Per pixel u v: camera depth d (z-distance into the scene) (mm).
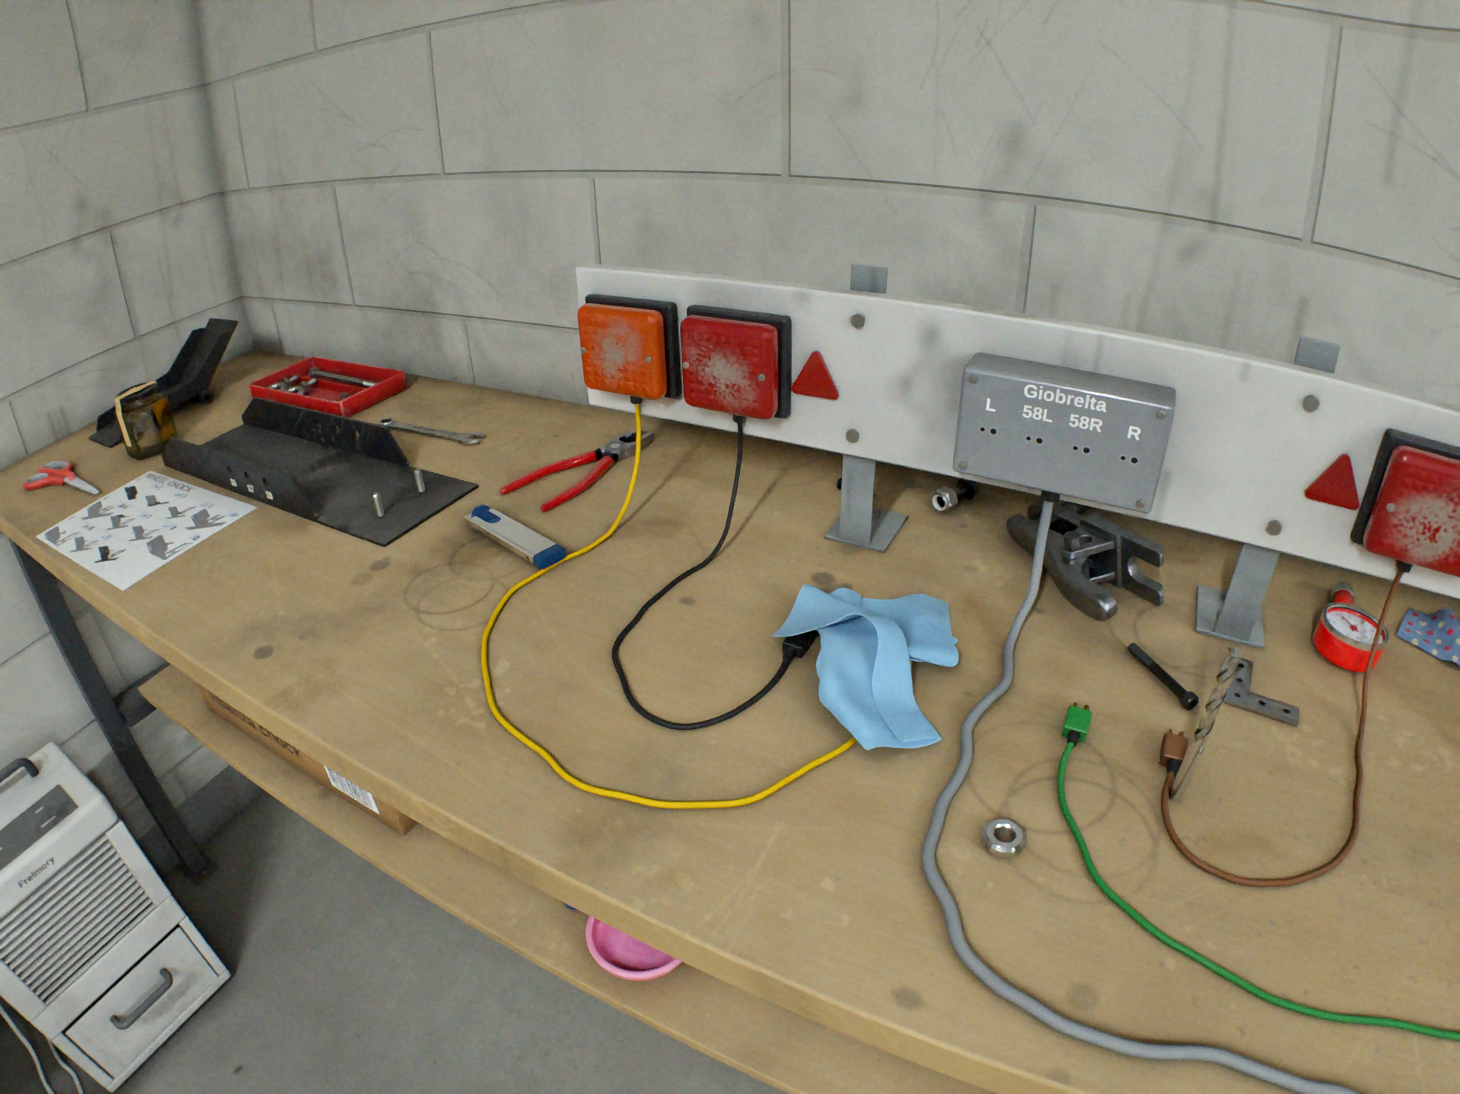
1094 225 689
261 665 627
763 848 478
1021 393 561
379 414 1085
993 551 753
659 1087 1139
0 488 957
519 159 944
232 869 1461
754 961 413
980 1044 366
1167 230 659
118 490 921
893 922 431
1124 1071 344
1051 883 446
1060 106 651
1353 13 489
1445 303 557
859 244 806
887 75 708
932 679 604
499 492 874
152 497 898
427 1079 1132
